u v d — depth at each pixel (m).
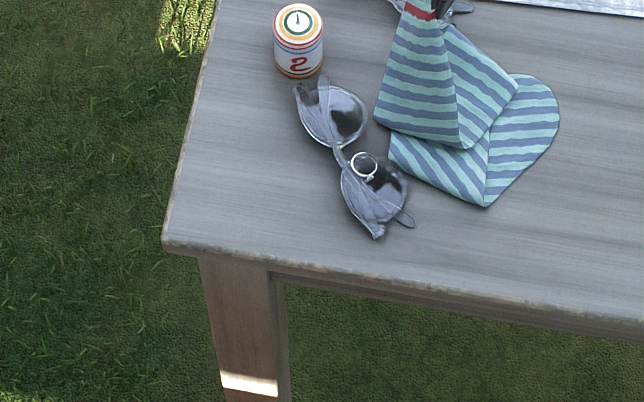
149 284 2.064
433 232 1.294
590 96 1.339
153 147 2.136
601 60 1.351
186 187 1.309
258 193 1.307
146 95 2.164
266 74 1.347
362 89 1.341
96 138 2.141
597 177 1.311
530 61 1.351
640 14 1.364
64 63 2.183
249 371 1.652
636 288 1.275
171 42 2.194
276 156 1.319
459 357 2.027
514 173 1.310
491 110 1.327
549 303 1.271
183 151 1.322
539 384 2.014
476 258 1.285
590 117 1.331
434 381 2.016
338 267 1.283
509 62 1.350
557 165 1.315
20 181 2.118
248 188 1.308
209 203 1.304
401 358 2.027
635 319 1.266
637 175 1.312
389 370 2.021
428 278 1.279
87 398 2.008
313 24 1.297
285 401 1.841
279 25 1.298
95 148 2.136
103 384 2.015
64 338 2.038
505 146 1.319
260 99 1.338
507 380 2.016
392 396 2.009
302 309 2.052
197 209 1.302
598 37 1.359
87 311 2.051
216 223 1.297
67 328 2.043
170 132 2.144
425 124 1.296
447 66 1.266
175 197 1.306
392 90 1.310
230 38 1.359
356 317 2.047
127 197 2.109
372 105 1.336
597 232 1.293
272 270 1.305
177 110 2.156
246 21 1.365
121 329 2.042
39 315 2.049
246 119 1.331
